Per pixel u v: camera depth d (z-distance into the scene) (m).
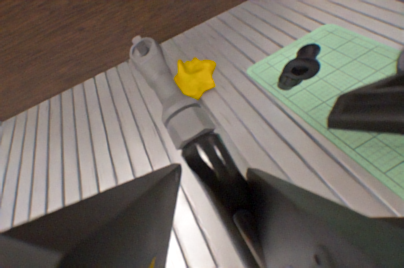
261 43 0.431
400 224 0.062
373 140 0.264
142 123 0.397
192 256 0.250
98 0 0.376
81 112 0.469
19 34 0.367
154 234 0.058
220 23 0.516
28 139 0.467
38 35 0.383
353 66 0.335
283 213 0.050
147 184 0.058
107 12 0.403
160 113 0.398
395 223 0.063
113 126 0.414
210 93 0.392
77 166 0.383
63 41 0.416
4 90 0.456
